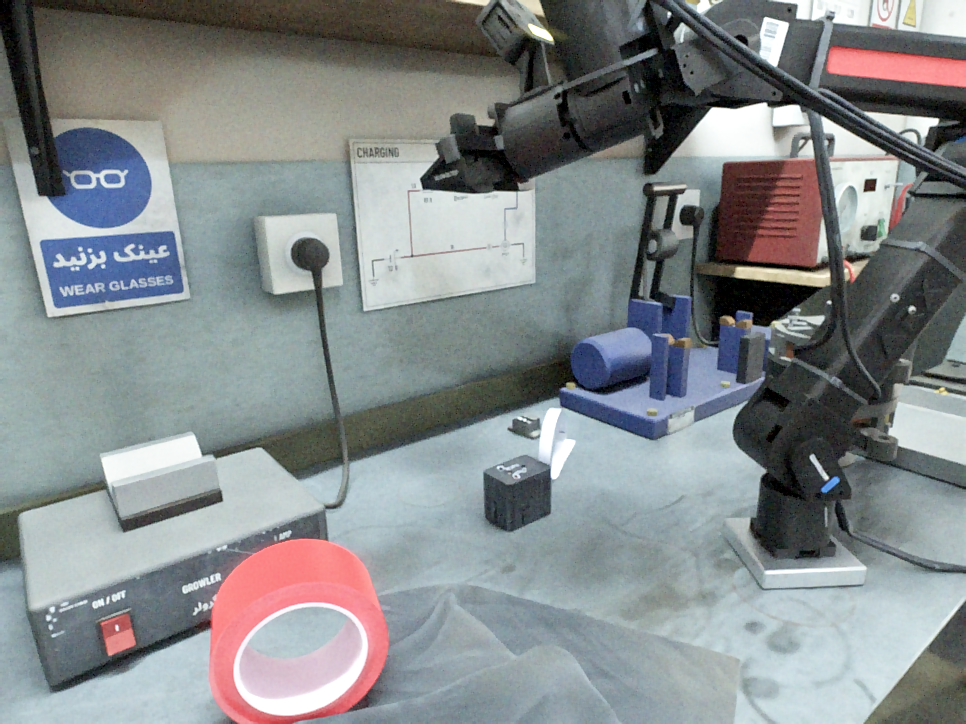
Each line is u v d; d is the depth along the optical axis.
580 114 0.434
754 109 1.255
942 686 0.904
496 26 0.461
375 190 0.783
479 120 0.863
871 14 1.460
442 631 0.482
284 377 0.768
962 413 0.872
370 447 0.846
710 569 0.565
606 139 0.442
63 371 0.625
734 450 0.802
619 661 0.460
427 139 0.821
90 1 0.539
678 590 0.538
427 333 0.883
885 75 0.436
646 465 0.769
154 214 0.640
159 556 0.480
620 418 0.875
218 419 0.729
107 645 0.454
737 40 0.393
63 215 0.593
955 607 0.507
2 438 0.606
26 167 0.569
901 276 0.485
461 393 0.922
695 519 0.647
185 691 0.448
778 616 0.503
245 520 0.527
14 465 0.616
